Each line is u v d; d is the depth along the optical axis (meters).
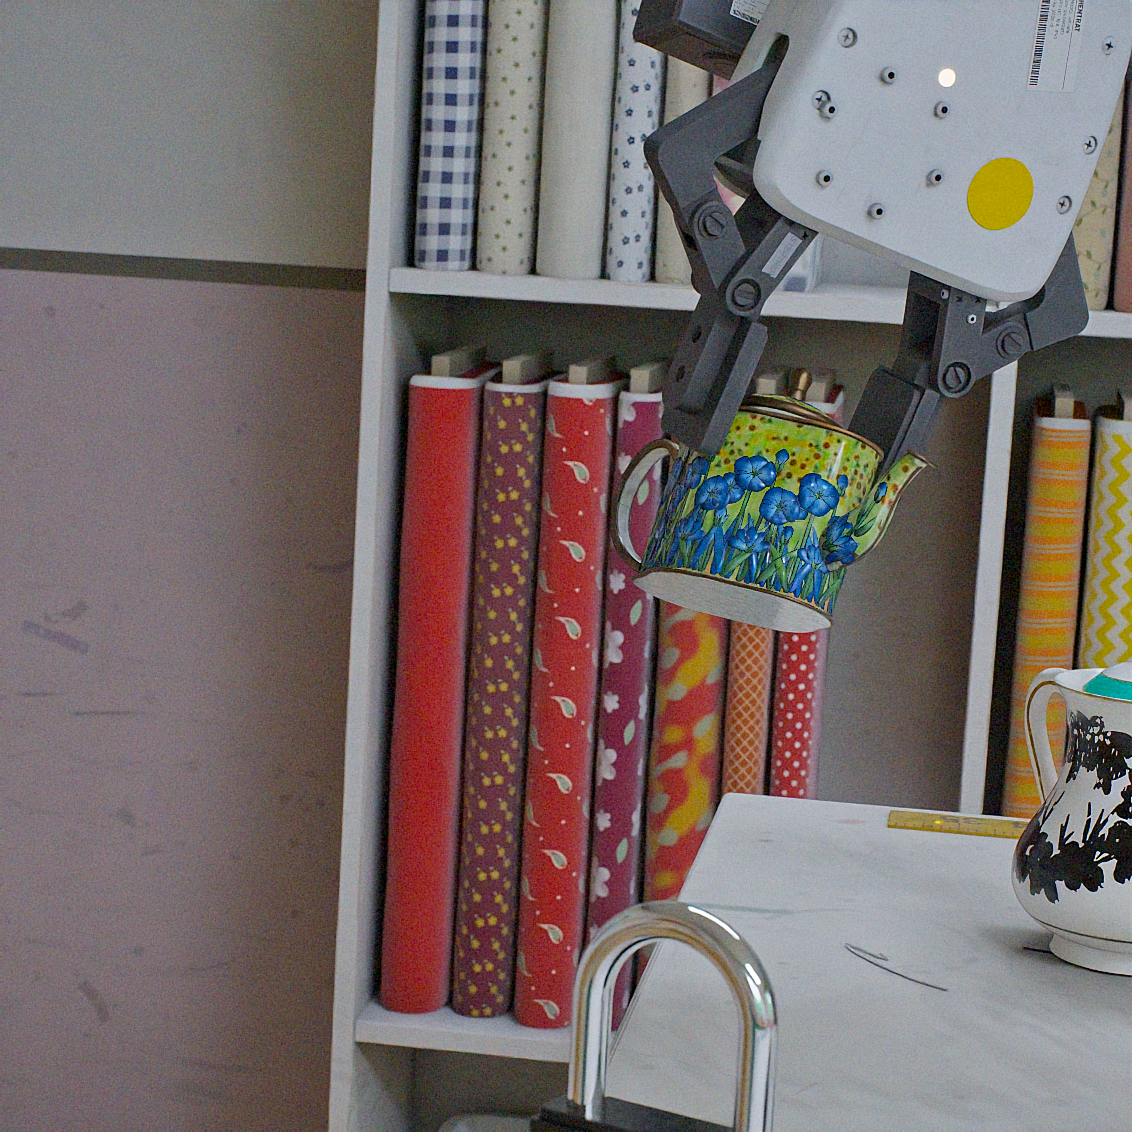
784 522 0.774
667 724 2.419
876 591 2.628
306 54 2.665
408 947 2.471
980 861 0.954
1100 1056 0.746
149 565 2.757
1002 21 0.762
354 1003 2.453
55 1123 2.853
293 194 2.685
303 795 2.765
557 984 2.455
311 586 2.735
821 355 2.606
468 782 2.461
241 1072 2.814
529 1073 2.745
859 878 0.921
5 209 2.731
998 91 0.769
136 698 2.778
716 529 0.780
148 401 2.735
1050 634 2.358
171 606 2.760
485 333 2.652
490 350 2.654
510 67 2.363
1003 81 0.768
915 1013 0.776
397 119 2.350
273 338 2.707
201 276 2.710
